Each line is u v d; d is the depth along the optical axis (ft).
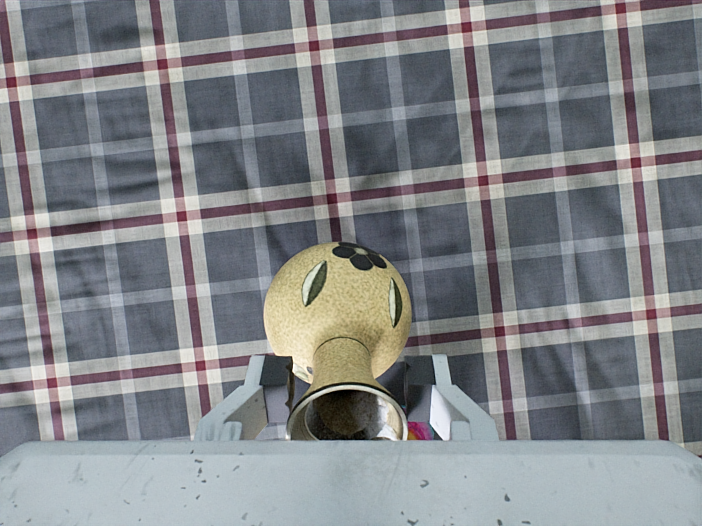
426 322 1.530
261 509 0.498
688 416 1.532
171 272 1.532
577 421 1.535
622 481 0.514
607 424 1.534
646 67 1.503
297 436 0.660
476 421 0.606
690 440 1.534
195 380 1.541
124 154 1.523
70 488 0.519
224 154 1.520
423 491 0.509
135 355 1.540
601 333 1.526
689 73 1.502
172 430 1.546
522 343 1.529
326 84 1.512
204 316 1.535
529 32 1.503
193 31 1.510
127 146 1.522
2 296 1.538
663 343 1.526
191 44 1.512
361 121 1.514
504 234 1.520
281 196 1.522
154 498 0.509
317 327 0.758
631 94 1.505
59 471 0.534
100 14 1.511
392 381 1.536
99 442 0.565
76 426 1.548
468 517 0.489
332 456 0.541
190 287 1.533
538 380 1.532
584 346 1.528
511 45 1.504
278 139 1.518
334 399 0.740
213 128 1.518
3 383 1.546
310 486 0.516
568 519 0.486
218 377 1.540
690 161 1.510
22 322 1.540
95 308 1.537
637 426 1.534
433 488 0.512
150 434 1.546
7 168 1.527
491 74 1.507
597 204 1.515
